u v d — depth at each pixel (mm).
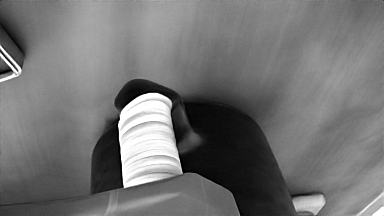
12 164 167
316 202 236
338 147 202
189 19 120
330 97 164
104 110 147
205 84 145
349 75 154
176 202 64
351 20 129
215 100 153
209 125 136
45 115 144
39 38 115
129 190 58
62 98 138
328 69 149
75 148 164
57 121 148
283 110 166
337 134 190
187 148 125
